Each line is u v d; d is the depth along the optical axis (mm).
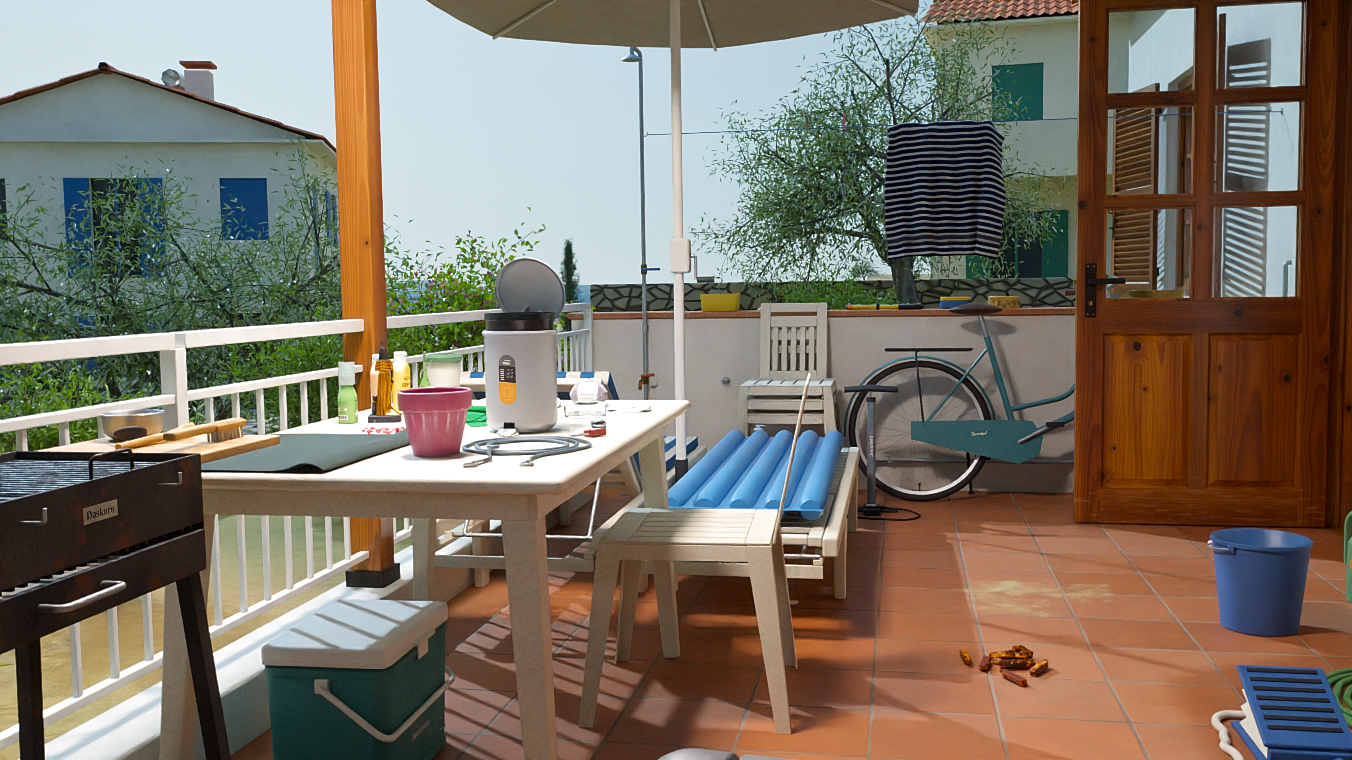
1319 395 4931
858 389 5458
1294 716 2618
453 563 3649
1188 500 5056
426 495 2150
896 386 5448
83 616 1570
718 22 5212
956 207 5828
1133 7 4953
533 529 2125
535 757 2136
